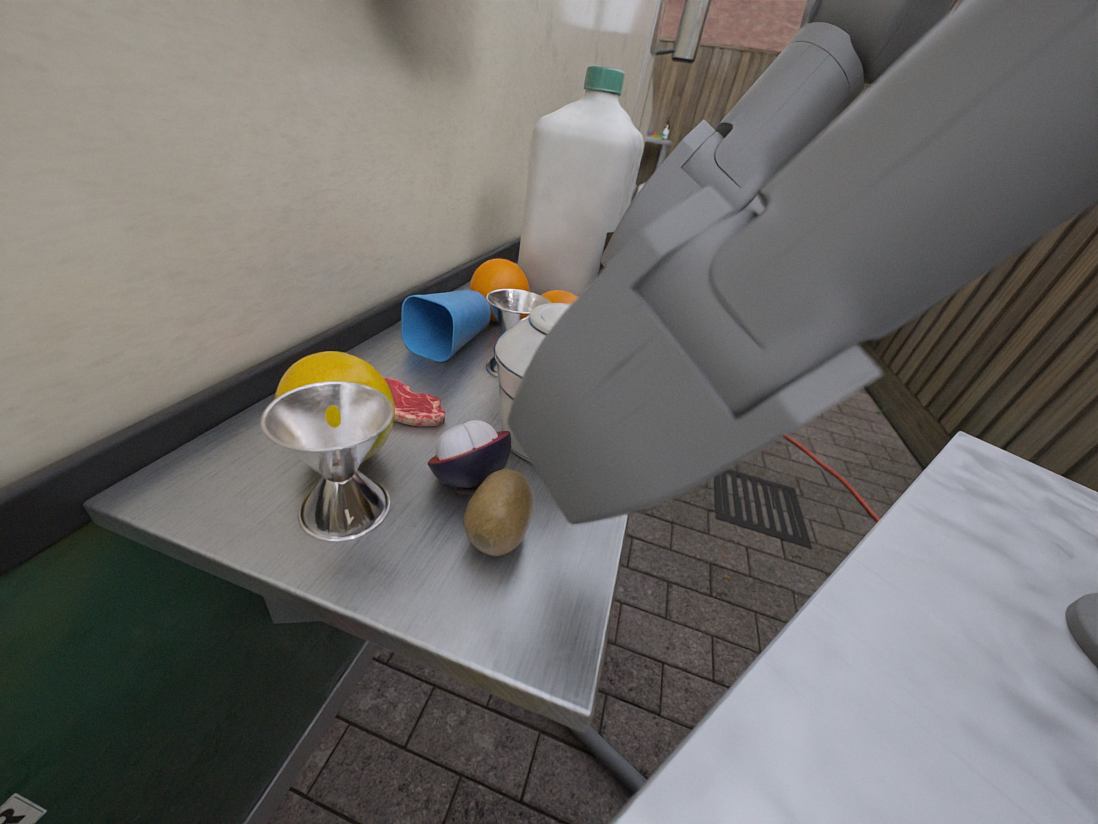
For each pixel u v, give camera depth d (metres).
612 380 0.158
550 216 0.528
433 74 0.473
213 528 0.251
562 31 0.798
